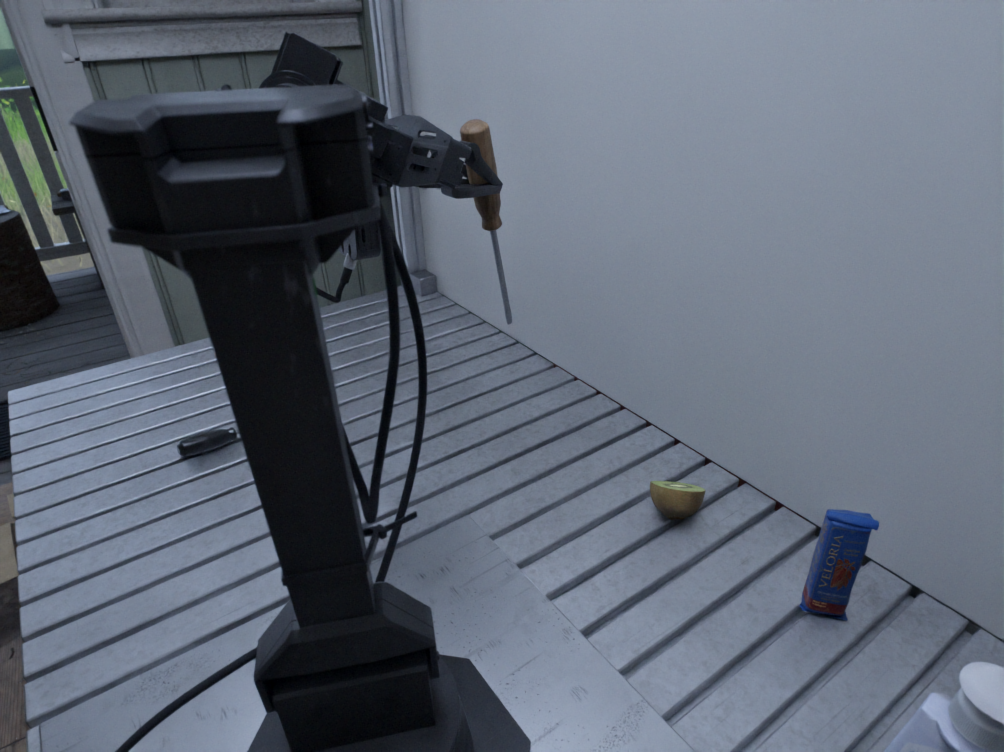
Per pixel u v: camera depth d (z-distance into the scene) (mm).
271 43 1576
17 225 2765
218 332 243
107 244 1570
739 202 631
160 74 1496
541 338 998
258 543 675
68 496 748
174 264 246
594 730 483
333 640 344
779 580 616
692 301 721
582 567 636
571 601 600
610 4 684
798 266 600
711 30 597
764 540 661
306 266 241
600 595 606
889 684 521
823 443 639
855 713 501
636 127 708
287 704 366
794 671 533
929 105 473
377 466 360
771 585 611
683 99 647
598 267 834
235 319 242
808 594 575
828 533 534
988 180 457
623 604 599
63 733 492
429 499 728
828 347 601
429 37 990
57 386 969
